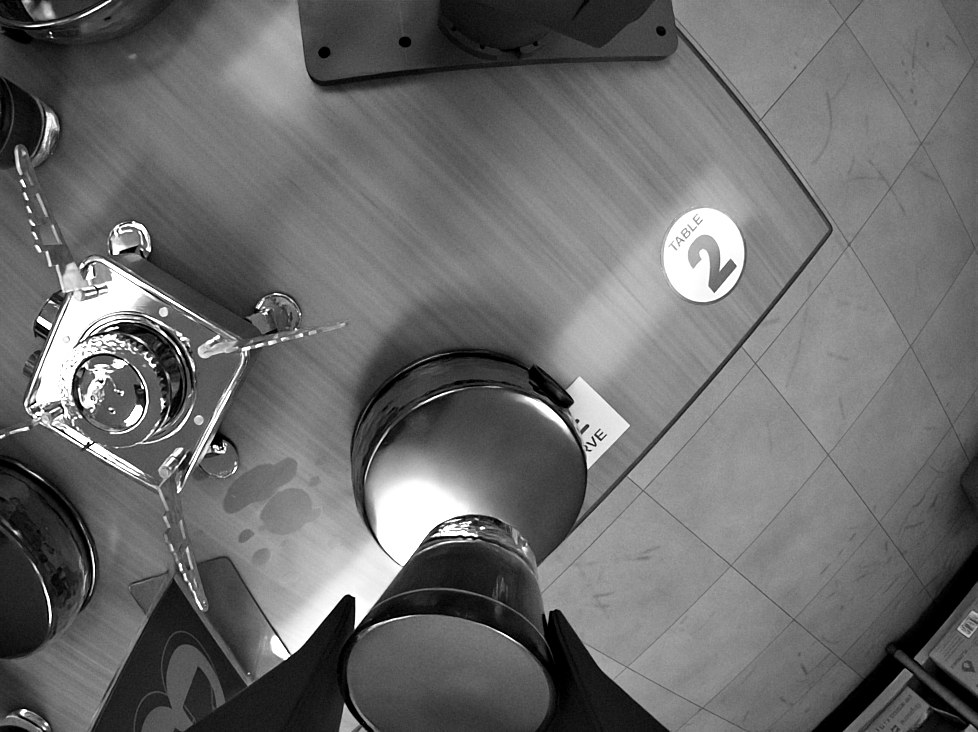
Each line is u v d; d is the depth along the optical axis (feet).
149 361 0.654
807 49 3.555
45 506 0.834
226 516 0.967
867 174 3.875
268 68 0.819
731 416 4.070
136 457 0.744
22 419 0.851
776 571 4.563
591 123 0.940
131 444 0.669
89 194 0.802
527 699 0.364
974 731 3.881
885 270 4.100
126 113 0.786
